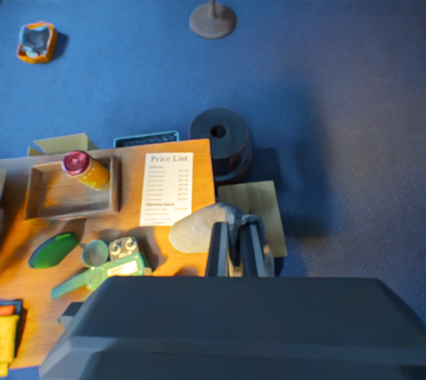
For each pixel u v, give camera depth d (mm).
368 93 1698
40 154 1369
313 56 1819
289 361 56
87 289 592
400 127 1604
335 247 1369
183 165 691
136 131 1650
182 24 1965
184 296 72
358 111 1653
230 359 57
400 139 1576
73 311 83
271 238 907
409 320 62
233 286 74
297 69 1783
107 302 71
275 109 1675
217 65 1815
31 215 630
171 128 1649
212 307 68
